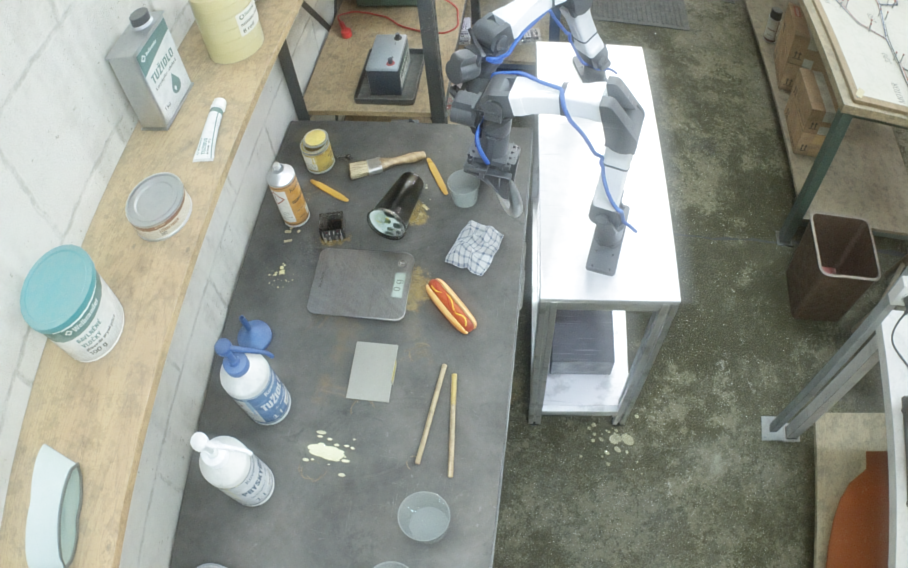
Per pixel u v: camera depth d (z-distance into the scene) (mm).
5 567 700
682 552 2026
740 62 3122
